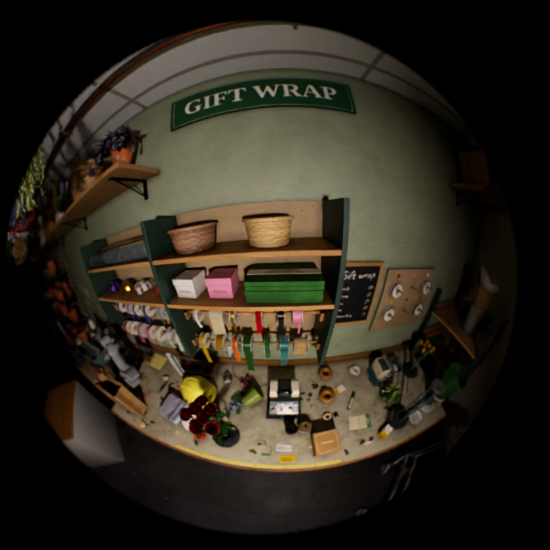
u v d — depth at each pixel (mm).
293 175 554
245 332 911
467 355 389
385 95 250
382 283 708
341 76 258
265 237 476
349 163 494
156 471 489
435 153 320
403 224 560
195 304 586
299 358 1000
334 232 483
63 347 1440
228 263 733
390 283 683
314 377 908
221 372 1006
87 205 498
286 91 356
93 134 311
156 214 667
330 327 558
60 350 1447
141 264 522
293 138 480
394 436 352
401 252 621
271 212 618
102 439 425
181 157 539
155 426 540
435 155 327
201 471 640
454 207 417
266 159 534
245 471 694
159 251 553
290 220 487
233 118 451
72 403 400
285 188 581
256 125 464
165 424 573
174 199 631
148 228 479
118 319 832
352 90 296
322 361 653
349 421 558
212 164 555
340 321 823
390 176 476
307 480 549
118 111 279
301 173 546
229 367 1050
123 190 587
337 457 378
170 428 557
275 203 600
